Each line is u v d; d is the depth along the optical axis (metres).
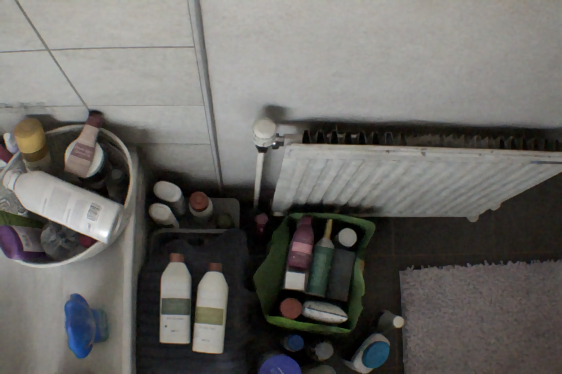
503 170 1.084
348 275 1.359
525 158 0.982
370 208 1.441
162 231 1.313
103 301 1.043
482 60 0.757
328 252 1.324
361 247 1.397
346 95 0.893
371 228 1.383
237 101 0.916
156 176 1.347
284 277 1.411
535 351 1.571
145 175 1.271
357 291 1.347
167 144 1.106
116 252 1.067
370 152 0.959
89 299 1.041
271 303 1.397
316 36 0.704
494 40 0.698
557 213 1.700
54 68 0.753
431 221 1.664
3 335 1.359
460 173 1.088
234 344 1.178
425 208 1.424
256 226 1.395
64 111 0.916
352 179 1.154
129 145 1.107
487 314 1.594
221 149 1.170
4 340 1.354
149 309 1.165
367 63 0.779
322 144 0.958
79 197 0.875
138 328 1.140
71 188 0.882
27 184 0.871
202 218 1.387
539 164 1.021
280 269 1.429
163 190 1.265
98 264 1.059
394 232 1.648
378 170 1.082
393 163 1.018
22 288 1.331
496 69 0.783
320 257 1.320
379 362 1.312
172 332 1.116
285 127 1.041
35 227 1.003
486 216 1.680
